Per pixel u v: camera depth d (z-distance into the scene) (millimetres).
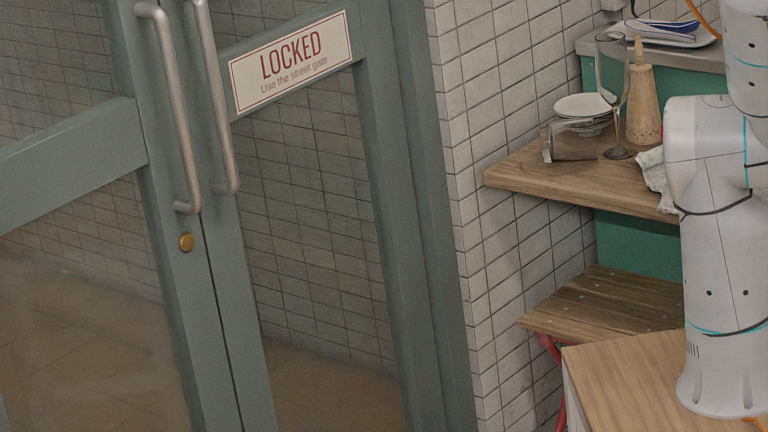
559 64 2821
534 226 2849
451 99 2598
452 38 2572
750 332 1962
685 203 1925
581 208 2960
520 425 2932
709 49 2671
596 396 2100
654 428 2004
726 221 1903
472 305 2745
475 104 2651
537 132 2805
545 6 2757
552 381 2989
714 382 2000
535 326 2765
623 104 2816
